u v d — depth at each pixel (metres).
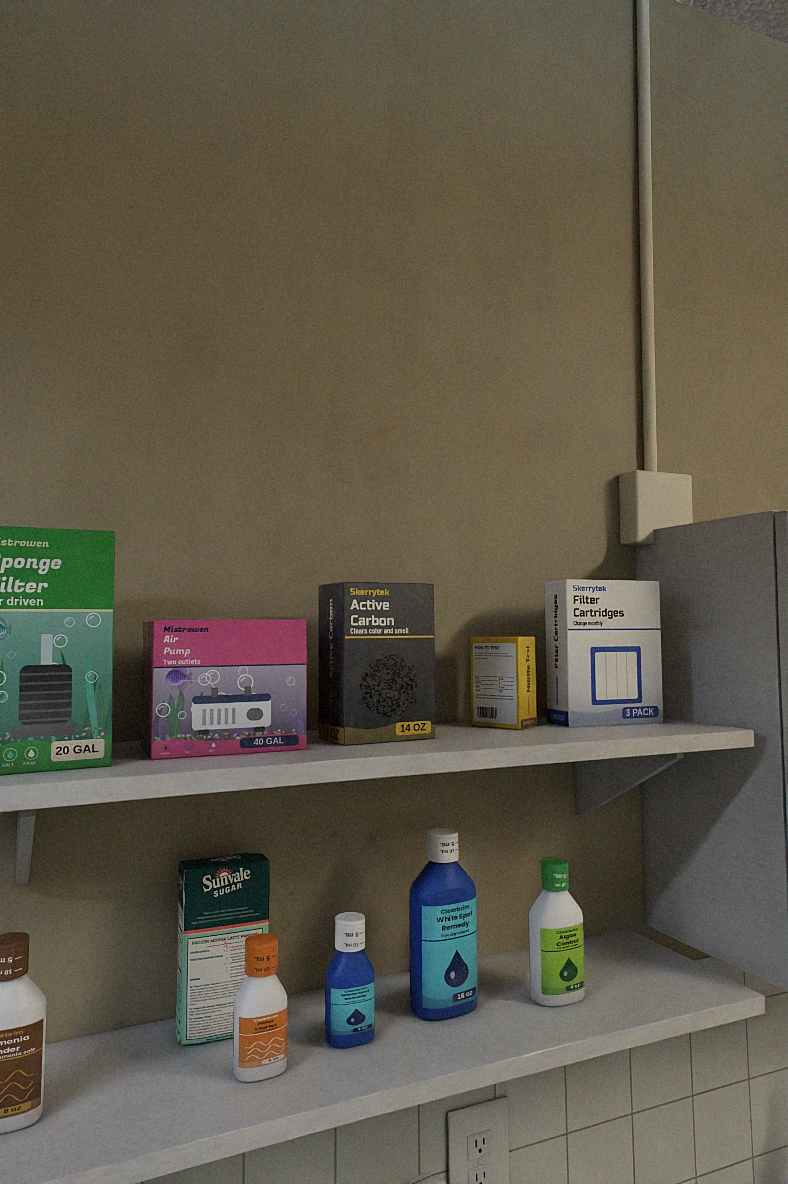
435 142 1.113
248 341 0.990
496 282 1.141
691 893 1.103
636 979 1.001
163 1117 0.727
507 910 1.092
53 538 0.726
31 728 0.710
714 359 1.300
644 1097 1.159
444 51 1.127
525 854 1.108
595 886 1.151
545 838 1.122
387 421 1.060
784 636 0.979
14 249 0.890
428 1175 0.947
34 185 0.902
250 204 1.001
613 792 1.072
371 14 1.084
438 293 1.102
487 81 1.153
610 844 1.166
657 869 1.161
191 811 0.932
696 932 1.094
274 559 0.988
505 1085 1.071
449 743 0.868
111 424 0.920
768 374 1.347
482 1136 1.046
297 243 1.023
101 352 0.920
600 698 1.021
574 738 0.904
